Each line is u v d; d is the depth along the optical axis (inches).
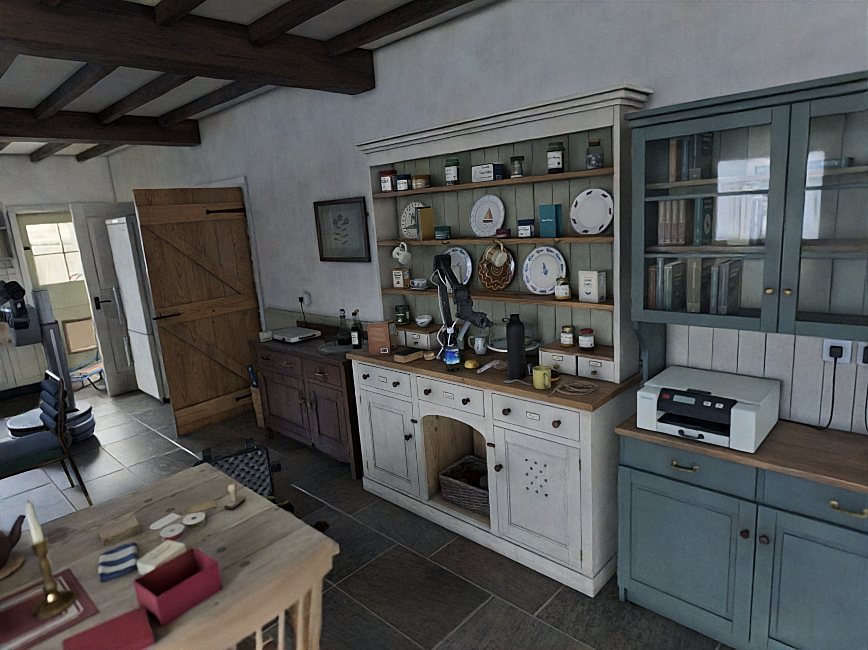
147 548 64.42
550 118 91.57
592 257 99.55
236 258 186.88
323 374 138.64
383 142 118.42
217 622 42.49
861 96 60.23
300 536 64.59
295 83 122.17
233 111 179.80
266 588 45.46
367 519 121.53
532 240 99.06
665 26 85.11
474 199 115.61
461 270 117.20
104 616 53.46
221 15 101.67
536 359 110.79
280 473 146.79
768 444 75.49
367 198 142.20
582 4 93.36
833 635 69.04
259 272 189.42
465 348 123.56
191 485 79.37
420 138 111.81
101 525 70.25
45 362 241.15
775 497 70.96
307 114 152.63
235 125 180.72
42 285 265.39
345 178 146.77
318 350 145.07
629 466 84.87
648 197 78.69
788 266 68.28
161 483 80.69
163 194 167.13
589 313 102.27
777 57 76.07
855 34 69.94
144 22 94.38
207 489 77.81
